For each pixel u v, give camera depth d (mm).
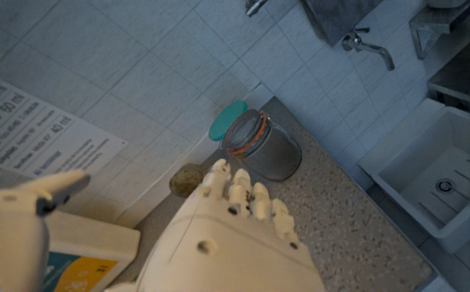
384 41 803
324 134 906
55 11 426
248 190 157
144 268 65
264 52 637
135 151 619
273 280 75
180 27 523
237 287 61
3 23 406
